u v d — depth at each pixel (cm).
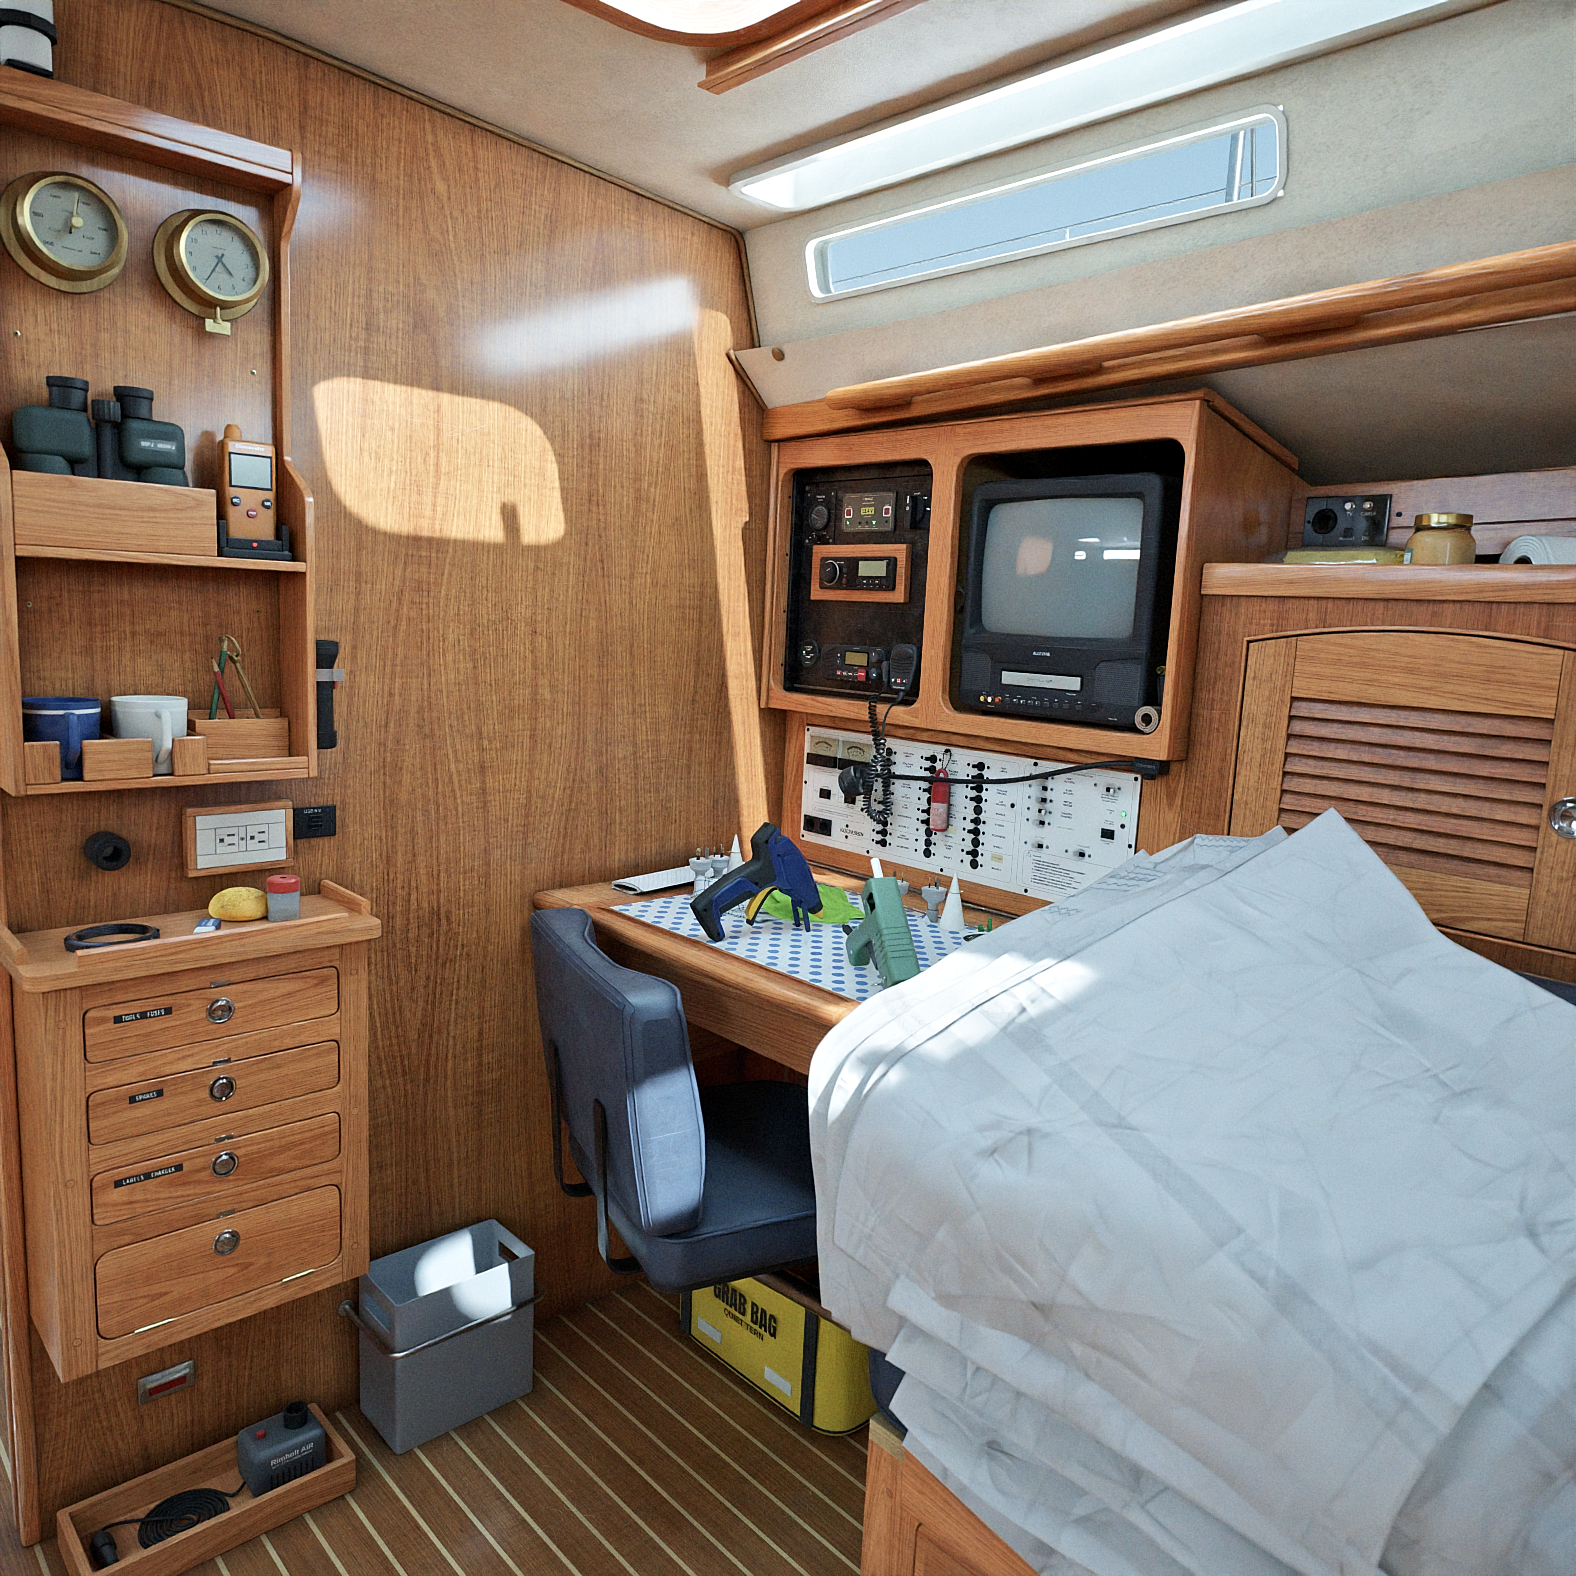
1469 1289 82.8
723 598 209.5
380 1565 151.0
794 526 216.0
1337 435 166.4
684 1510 162.7
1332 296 129.1
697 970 159.9
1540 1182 88.9
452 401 169.5
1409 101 125.2
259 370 150.1
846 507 208.2
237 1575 148.3
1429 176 126.1
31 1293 145.4
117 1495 154.7
